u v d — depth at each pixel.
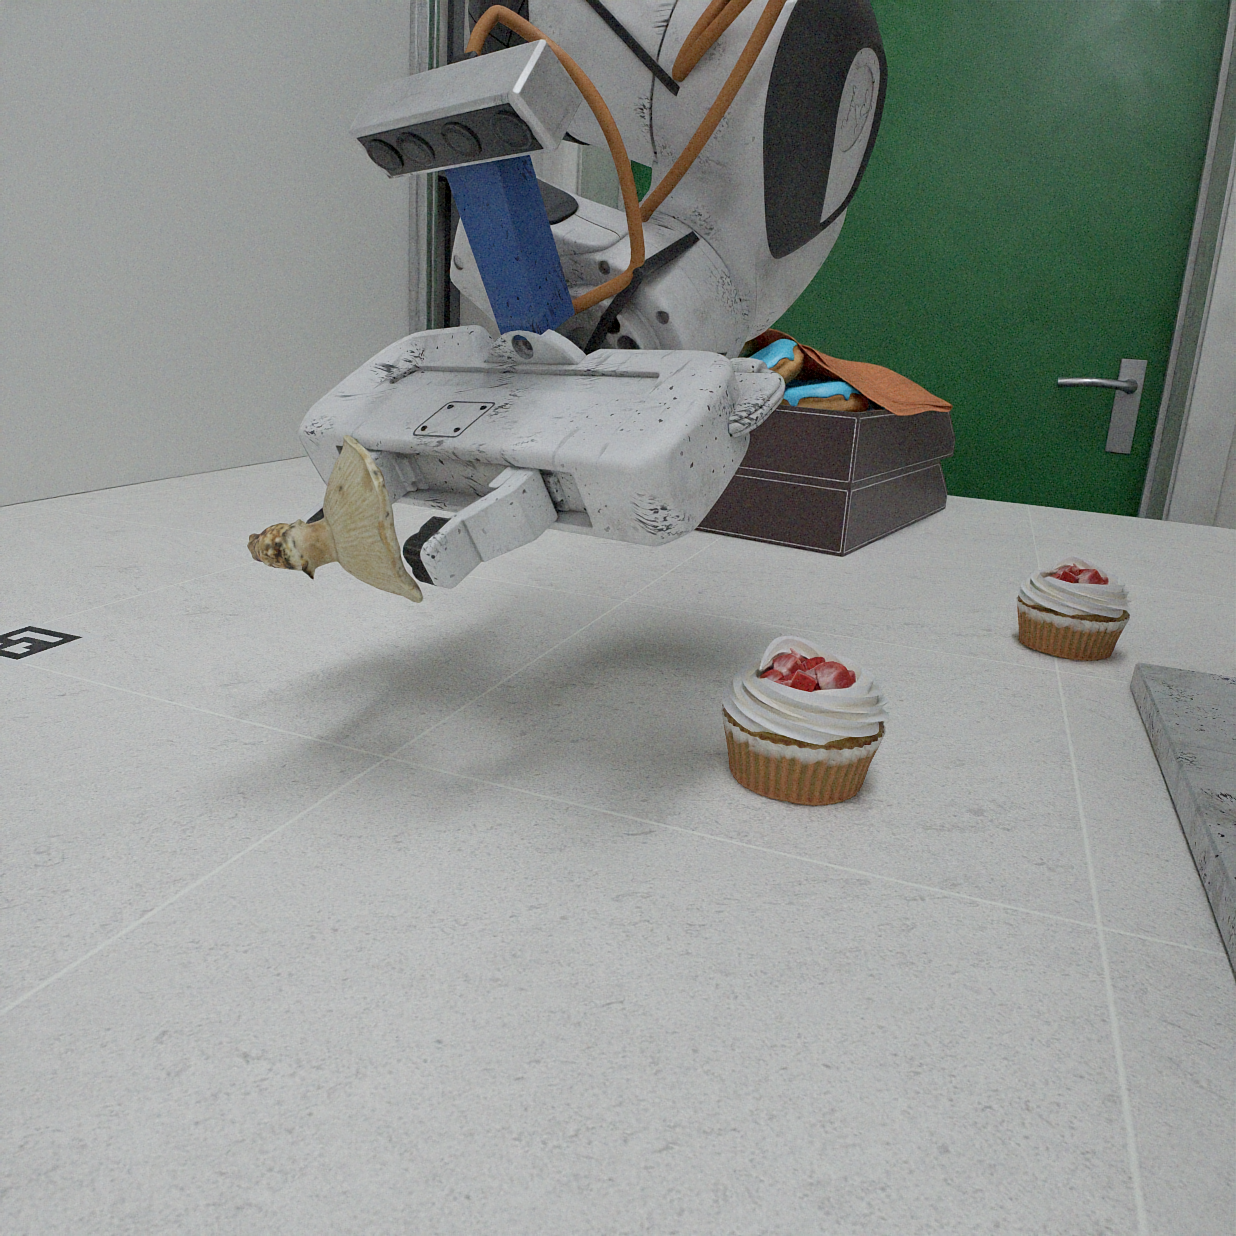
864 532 0.830
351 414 0.392
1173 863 0.336
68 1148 0.195
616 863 0.320
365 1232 0.182
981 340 1.657
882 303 1.706
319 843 0.321
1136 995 0.264
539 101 0.296
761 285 0.422
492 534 0.318
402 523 0.829
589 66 0.375
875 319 1.718
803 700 0.358
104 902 0.280
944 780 0.394
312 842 0.321
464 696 0.455
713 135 0.365
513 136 0.304
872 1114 0.219
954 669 0.531
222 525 0.786
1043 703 0.487
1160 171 1.484
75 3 0.794
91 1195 0.185
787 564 0.757
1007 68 1.531
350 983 0.254
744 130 0.358
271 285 1.083
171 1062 0.221
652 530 0.304
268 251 1.069
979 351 1.663
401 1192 0.192
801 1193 0.197
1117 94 1.480
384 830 0.332
